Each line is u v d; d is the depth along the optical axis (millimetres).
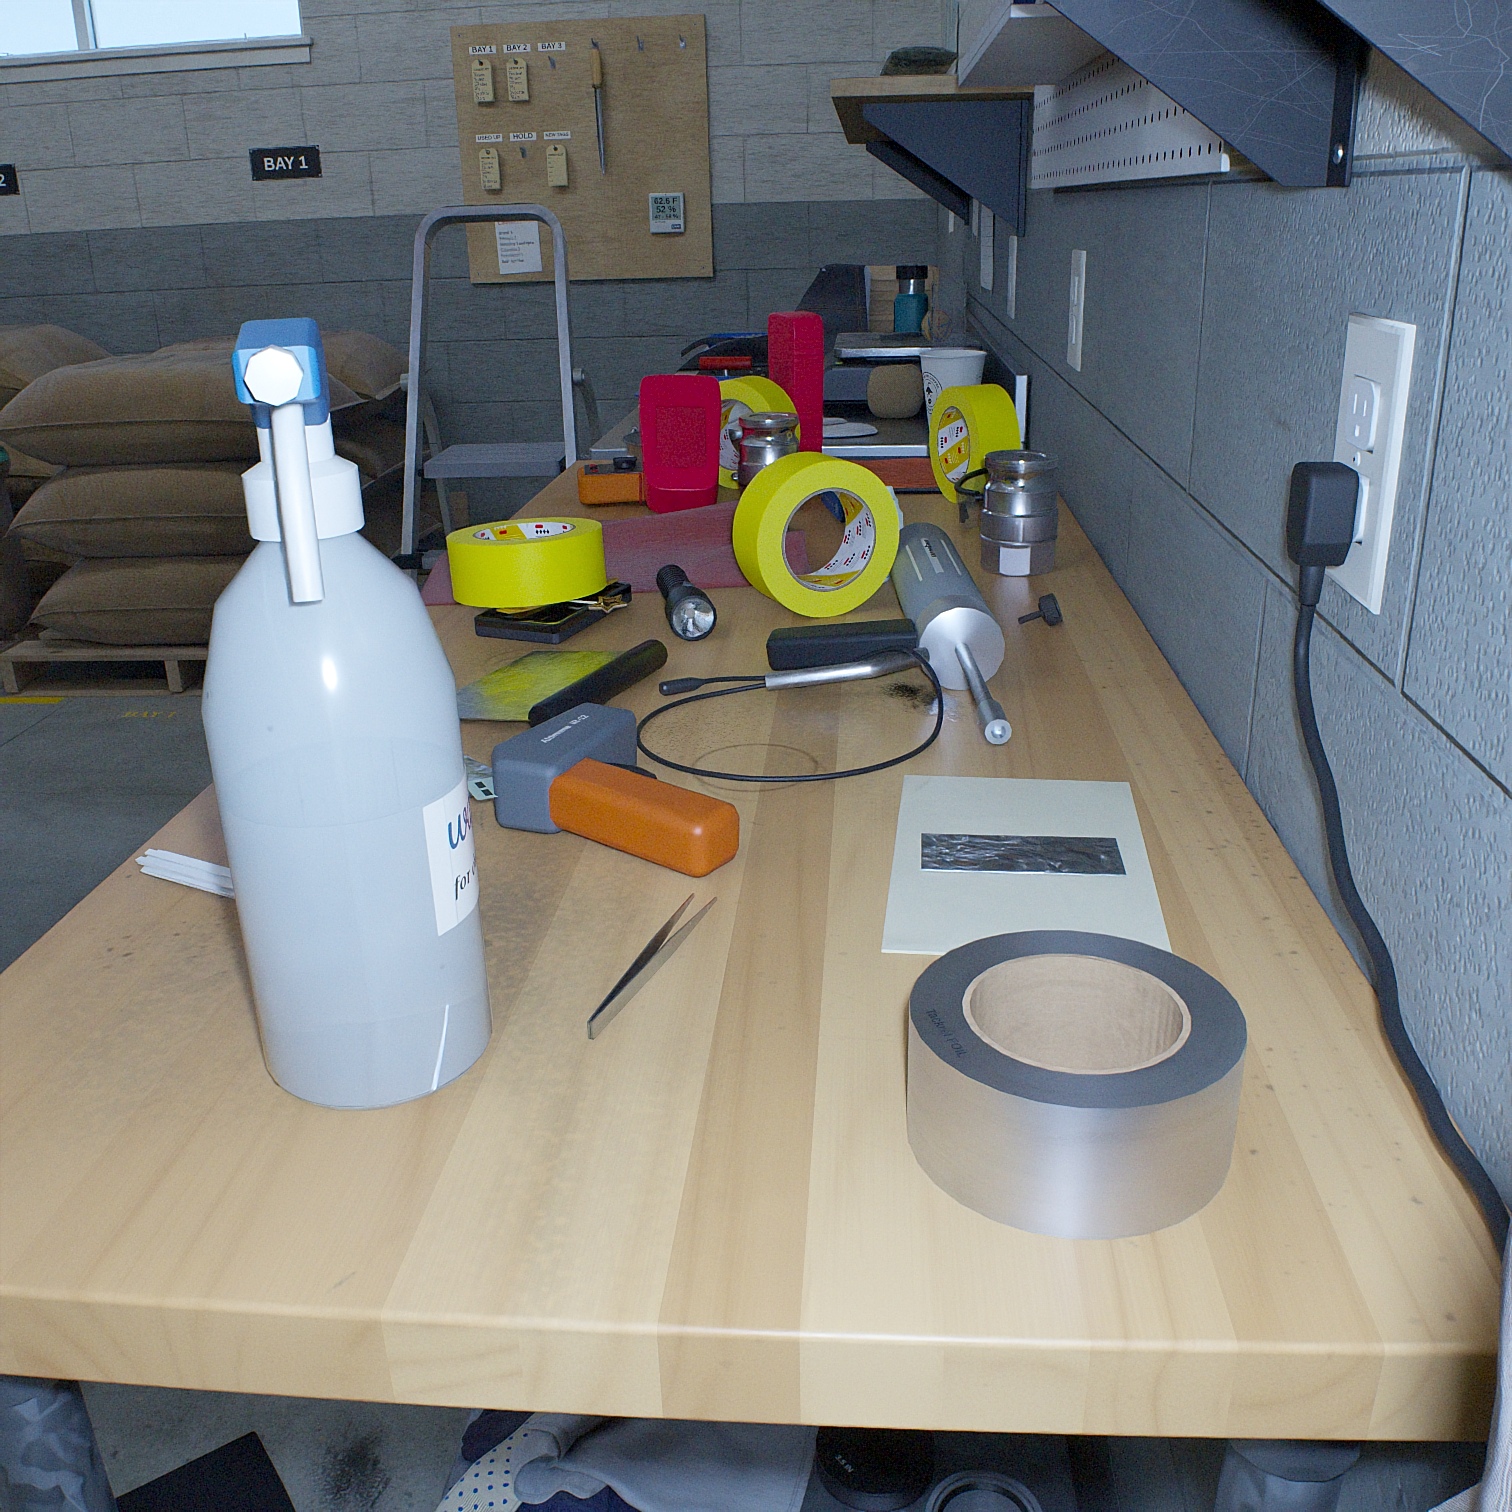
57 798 3136
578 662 984
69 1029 563
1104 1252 430
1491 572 468
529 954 614
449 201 4464
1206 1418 402
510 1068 532
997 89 1728
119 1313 422
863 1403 410
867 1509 1111
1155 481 1037
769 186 4372
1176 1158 430
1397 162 549
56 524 3660
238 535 3646
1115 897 646
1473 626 483
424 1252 438
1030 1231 439
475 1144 489
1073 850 691
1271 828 716
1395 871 556
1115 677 946
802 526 1411
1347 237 610
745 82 4265
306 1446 1448
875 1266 427
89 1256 437
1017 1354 398
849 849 706
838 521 1429
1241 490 794
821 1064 530
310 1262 434
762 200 4389
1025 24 919
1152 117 914
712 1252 435
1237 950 600
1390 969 509
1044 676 951
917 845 704
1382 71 562
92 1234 447
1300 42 599
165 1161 482
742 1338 404
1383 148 564
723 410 1615
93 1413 1489
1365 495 577
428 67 4319
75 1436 525
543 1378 416
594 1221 450
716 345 2901
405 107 4368
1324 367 644
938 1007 473
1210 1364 394
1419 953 530
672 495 1451
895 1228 443
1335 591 631
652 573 1236
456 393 4691
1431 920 519
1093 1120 419
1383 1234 432
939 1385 405
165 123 4438
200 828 750
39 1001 584
